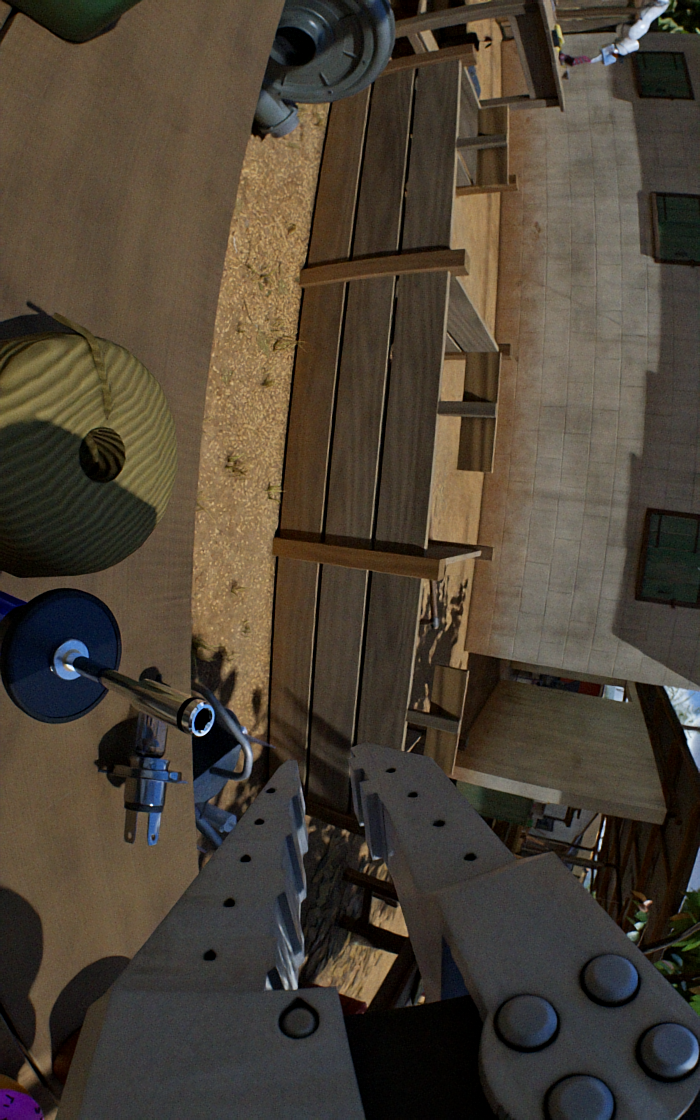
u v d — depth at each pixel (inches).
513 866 2.16
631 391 144.71
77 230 6.66
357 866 106.15
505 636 169.16
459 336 72.95
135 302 8.22
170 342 9.25
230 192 9.68
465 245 120.49
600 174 138.75
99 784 8.87
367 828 3.59
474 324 67.01
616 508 150.21
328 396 57.22
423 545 53.52
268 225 49.63
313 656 61.09
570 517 156.97
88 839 8.57
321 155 55.52
